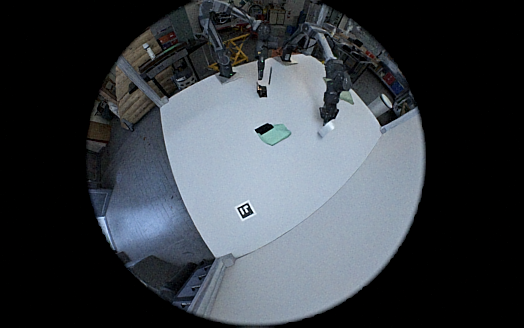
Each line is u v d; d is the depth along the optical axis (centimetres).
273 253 27.3
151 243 91.7
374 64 187.9
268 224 36.7
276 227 36.3
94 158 105.0
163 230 99.7
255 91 53.3
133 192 110.3
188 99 52.4
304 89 55.0
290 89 54.4
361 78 197.0
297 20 296.7
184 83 117.4
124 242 83.1
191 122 48.0
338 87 30.9
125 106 101.9
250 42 219.0
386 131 46.2
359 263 9.3
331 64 28.8
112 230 84.5
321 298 7.5
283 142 45.4
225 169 42.1
